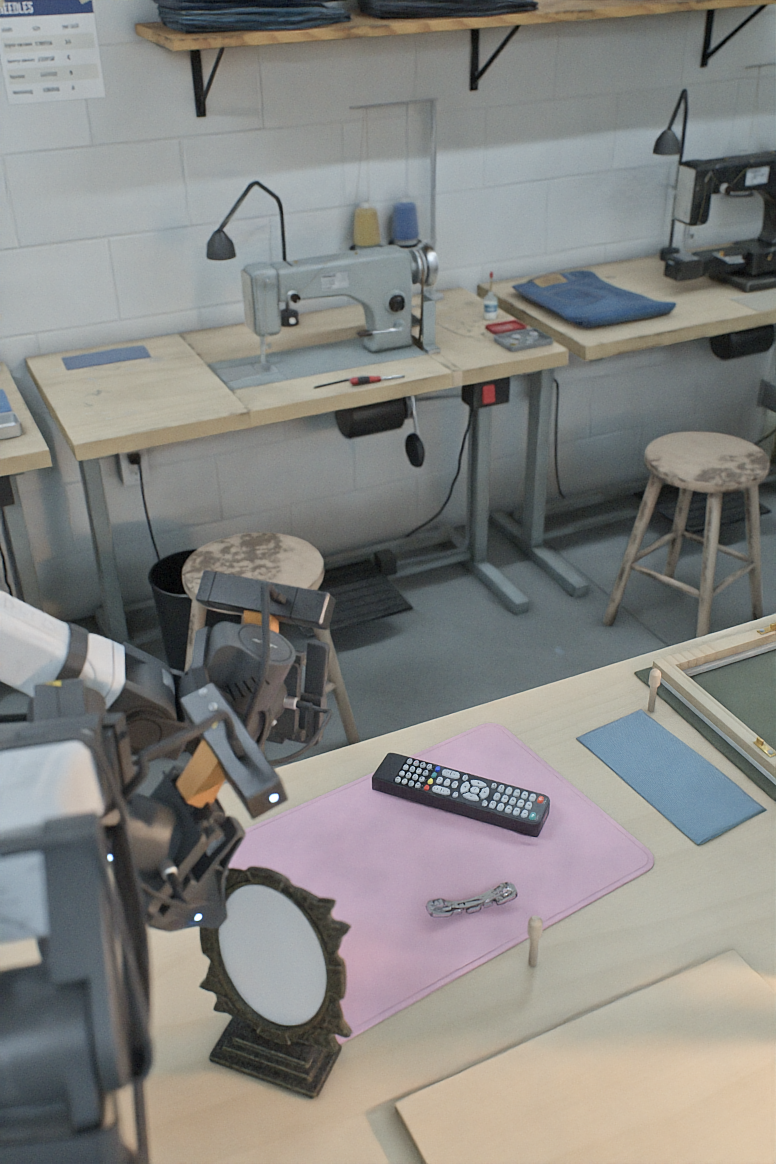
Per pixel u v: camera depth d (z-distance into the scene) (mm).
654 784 1269
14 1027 508
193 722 882
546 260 3298
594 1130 917
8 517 2675
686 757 1304
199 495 3181
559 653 3032
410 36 2829
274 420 2543
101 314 2828
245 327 2959
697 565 3400
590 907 1125
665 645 3057
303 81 2770
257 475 3229
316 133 2842
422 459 2810
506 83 2992
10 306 2728
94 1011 513
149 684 960
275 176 2849
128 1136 931
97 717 759
